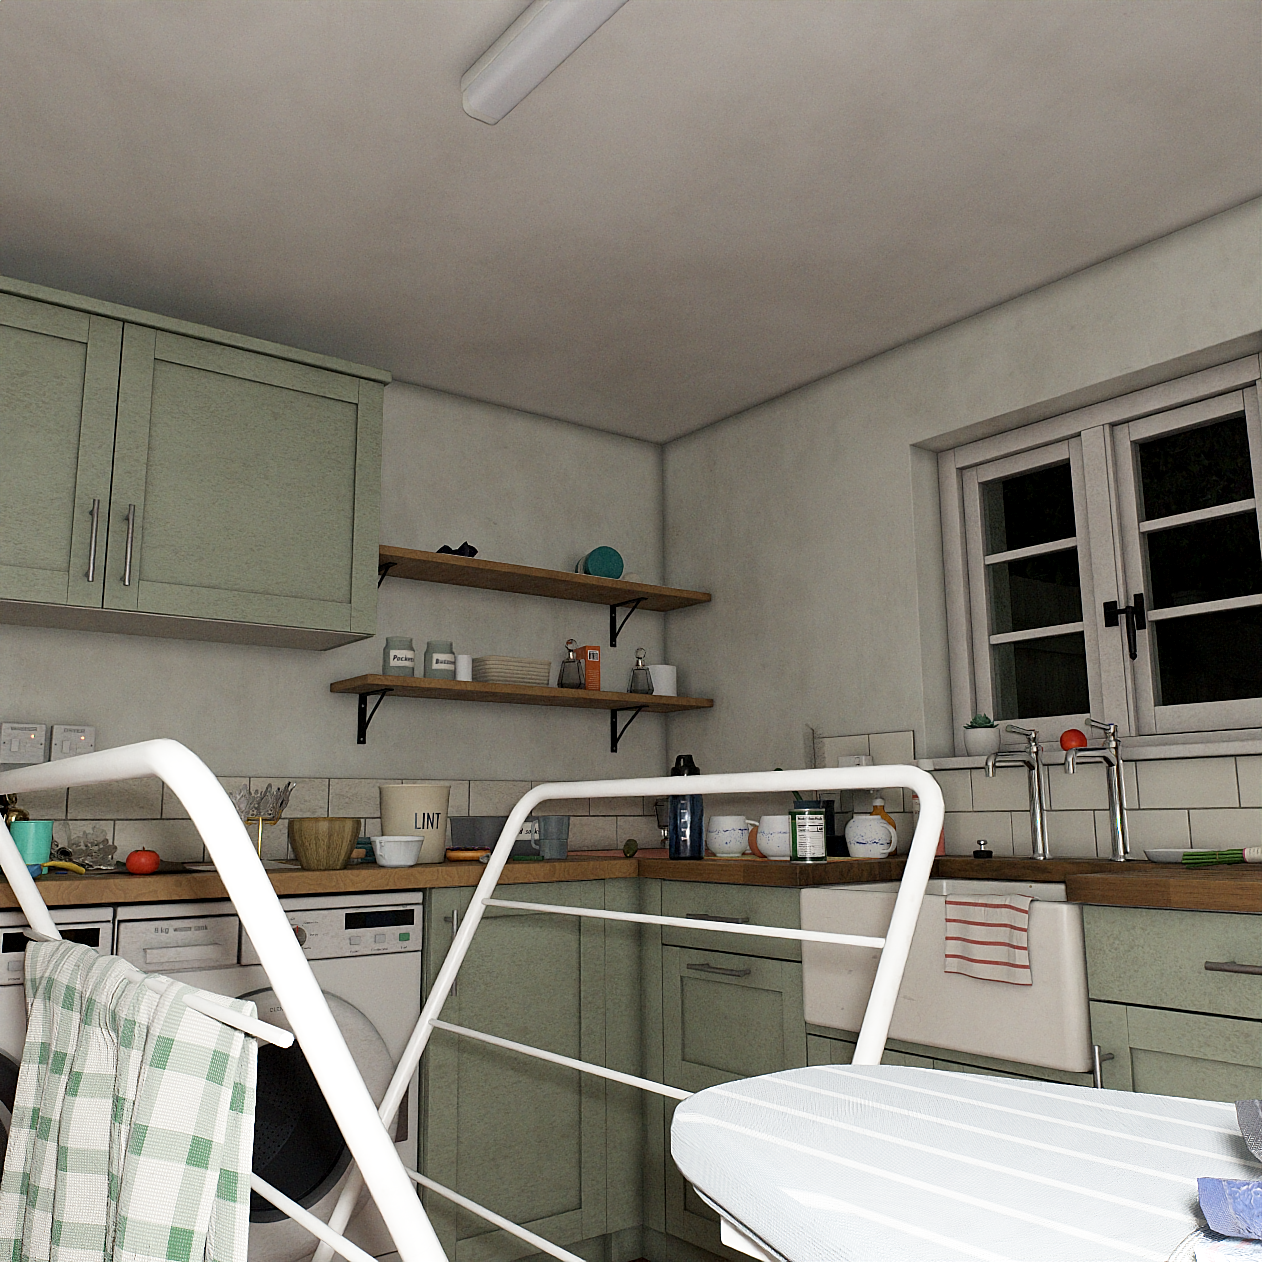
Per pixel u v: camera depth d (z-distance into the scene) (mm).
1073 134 1992
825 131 1980
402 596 3013
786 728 3089
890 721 2805
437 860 2463
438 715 3028
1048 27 1717
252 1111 511
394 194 2168
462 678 2894
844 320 2744
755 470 3291
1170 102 1901
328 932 2173
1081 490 2594
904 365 2880
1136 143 2019
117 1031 616
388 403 3070
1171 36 1737
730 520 3357
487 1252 2251
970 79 1840
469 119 1936
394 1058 2224
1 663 2404
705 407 3323
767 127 1967
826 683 2988
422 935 2294
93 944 1918
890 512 2870
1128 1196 346
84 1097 629
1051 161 2075
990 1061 1840
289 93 1859
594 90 1862
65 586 2218
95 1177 617
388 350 2894
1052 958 1744
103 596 2263
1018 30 1724
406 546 3042
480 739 3096
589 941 2506
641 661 3295
